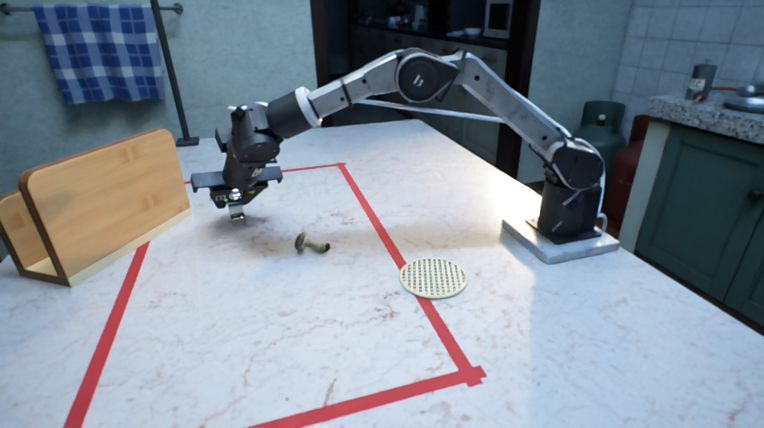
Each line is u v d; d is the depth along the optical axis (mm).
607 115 2439
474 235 741
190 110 1859
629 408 425
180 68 1780
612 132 2331
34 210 564
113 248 674
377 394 442
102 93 1635
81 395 447
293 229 770
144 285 621
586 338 512
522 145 2520
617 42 2429
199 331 532
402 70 551
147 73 1675
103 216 651
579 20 2291
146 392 449
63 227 596
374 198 888
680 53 2129
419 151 1166
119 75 1619
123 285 622
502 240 725
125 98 1669
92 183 628
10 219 608
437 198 884
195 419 419
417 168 1046
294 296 593
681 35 2111
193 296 596
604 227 769
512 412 421
